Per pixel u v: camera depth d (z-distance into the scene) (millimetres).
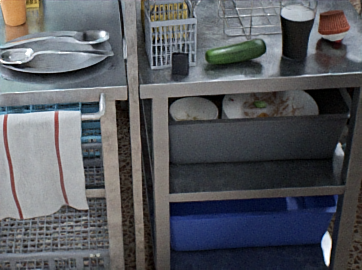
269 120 1847
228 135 1903
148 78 1693
